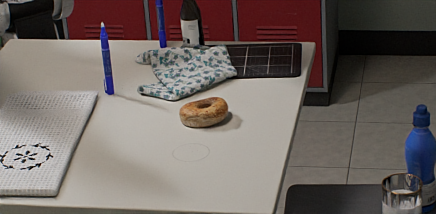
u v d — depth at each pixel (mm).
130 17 3839
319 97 3875
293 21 3742
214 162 2082
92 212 1976
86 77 2450
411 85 3989
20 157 2113
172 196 1984
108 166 2094
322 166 3525
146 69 2467
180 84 2351
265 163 2066
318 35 3749
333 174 3477
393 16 4155
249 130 2184
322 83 3828
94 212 1975
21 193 2010
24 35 2730
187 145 2147
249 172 2041
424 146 2292
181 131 2199
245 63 2455
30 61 2547
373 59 4204
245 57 2483
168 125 2225
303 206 2418
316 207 2411
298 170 3512
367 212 2380
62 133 2188
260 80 2380
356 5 4160
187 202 1963
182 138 2173
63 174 2069
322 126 3760
